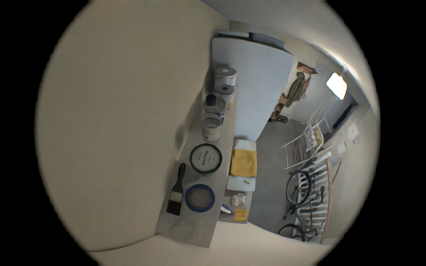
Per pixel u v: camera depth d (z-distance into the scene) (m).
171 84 0.298
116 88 0.127
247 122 1.142
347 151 0.817
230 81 0.634
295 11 0.112
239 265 0.124
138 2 0.065
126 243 0.108
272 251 0.175
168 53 0.235
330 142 1.490
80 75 0.054
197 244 0.242
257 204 1.583
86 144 0.084
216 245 0.290
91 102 0.086
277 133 2.515
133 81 0.160
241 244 0.304
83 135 0.078
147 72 0.189
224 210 0.812
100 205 0.089
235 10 0.423
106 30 0.056
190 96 0.472
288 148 2.231
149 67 0.189
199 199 0.360
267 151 2.237
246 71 0.707
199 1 0.243
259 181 1.856
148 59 0.177
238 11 0.442
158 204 0.309
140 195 0.215
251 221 1.390
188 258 0.156
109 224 0.090
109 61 0.094
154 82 0.222
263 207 1.527
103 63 0.085
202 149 0.390
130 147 0.184
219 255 0.199
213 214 0.322
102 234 0.057
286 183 1.738
